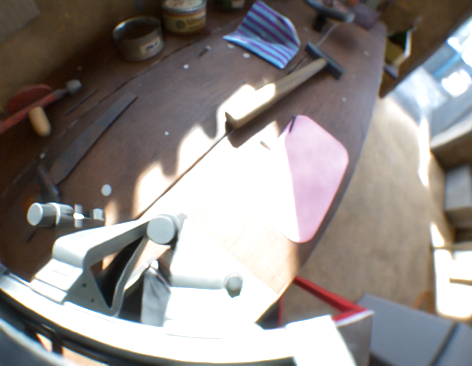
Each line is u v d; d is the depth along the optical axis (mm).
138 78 296
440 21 571
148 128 252
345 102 286
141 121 257
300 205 206
